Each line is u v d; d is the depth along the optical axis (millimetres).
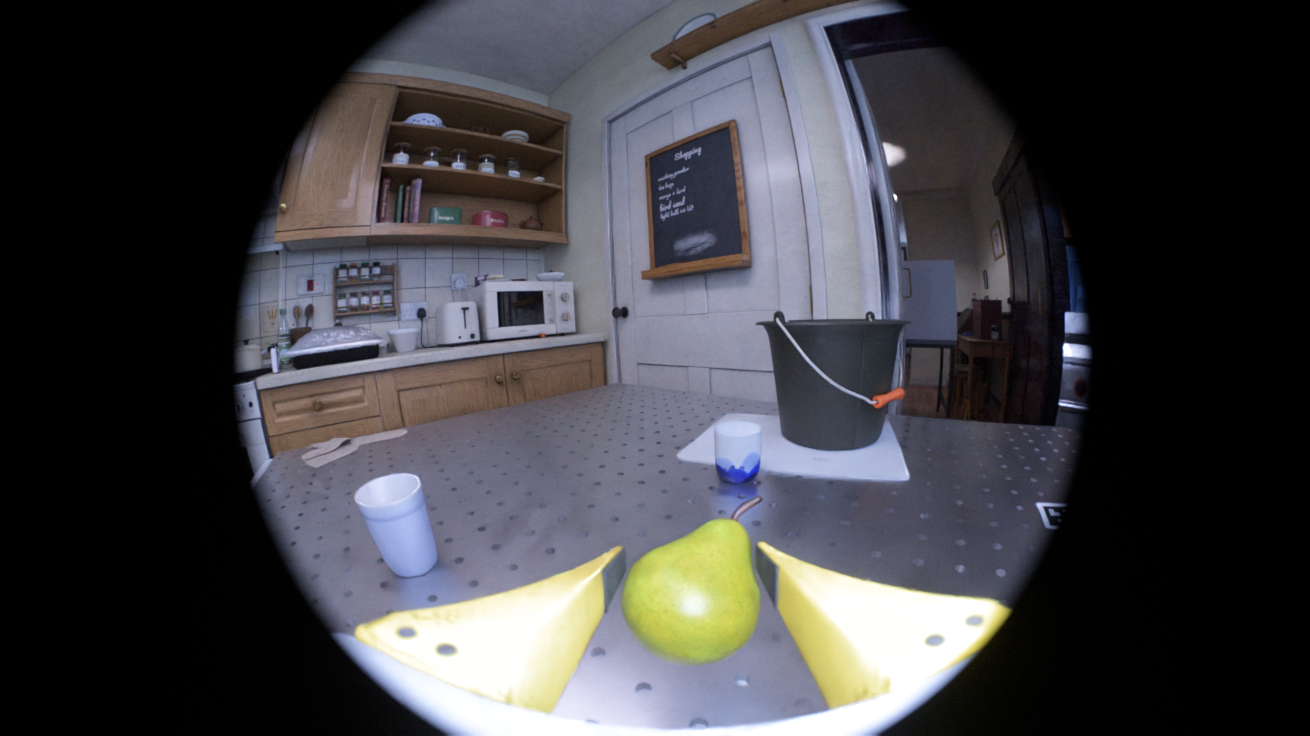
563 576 98
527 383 1319
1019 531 215
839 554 297
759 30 858
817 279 932
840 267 892
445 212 1264
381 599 209
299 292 907
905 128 1978
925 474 418
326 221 803
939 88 1308
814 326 522
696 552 140
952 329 1911
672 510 434
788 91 855
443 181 1280
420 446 671
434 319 1470
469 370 1126
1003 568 180
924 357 3643
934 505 334
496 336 1384
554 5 991
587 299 1694
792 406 606
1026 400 1400
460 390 1102
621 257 1499
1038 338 1226
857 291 869
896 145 2307
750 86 962
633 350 1519
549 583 89
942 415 2504
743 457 480
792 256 992
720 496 462
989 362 2464
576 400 1138
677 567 133
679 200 1234
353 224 898
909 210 3466
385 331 1276
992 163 1642
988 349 1981
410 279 1354
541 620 62
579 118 1597
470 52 1174
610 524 404
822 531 345
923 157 2390
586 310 1710
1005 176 1320
